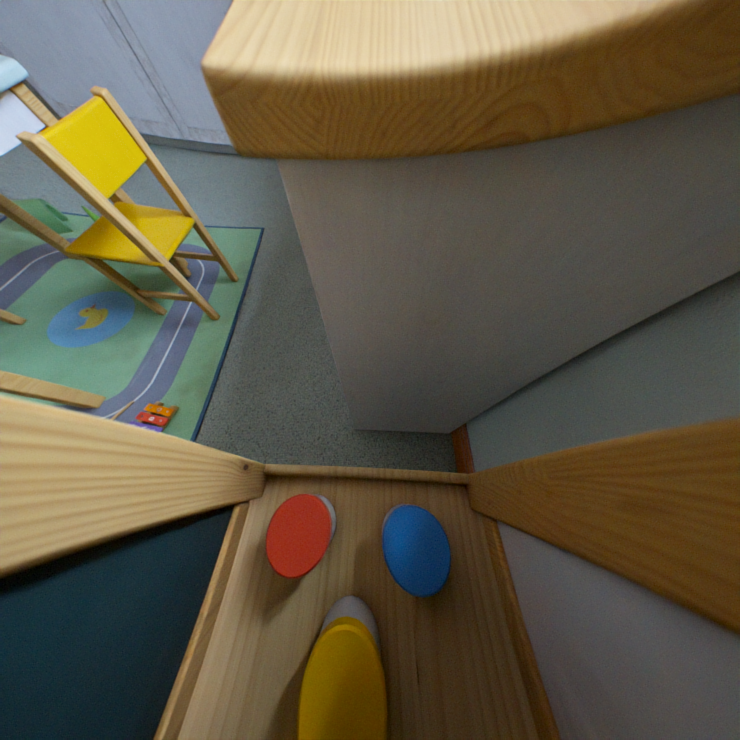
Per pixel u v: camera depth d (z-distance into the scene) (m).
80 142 0.632
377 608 0.263
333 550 0.284
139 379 0.905
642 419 0.274
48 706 0.105
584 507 0.096
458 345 0.300
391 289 0.219
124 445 0.094
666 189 0.156
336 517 0.299
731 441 0.056
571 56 0.106
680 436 0.063
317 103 0.114
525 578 0.179
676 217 0.169
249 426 0.810
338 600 0.263
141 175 1.551
